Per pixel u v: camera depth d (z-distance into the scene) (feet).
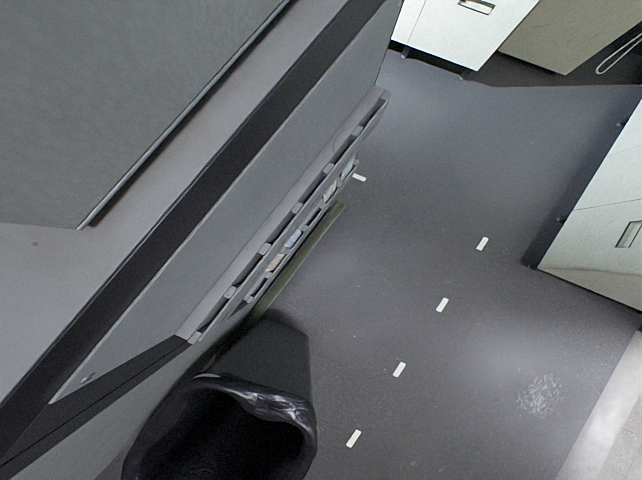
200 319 0.809
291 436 1.564
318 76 0.509
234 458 1.708
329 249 3.185
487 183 3.313
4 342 0.348
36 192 0.264
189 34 0.294
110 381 0.613
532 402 2.925
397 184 3.311
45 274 0.362
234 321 2.215
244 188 0.534
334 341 3.023
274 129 0.494
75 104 0.243
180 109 0.352
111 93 0.264
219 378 1.427
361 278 3.133
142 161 0.354
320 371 2.974
